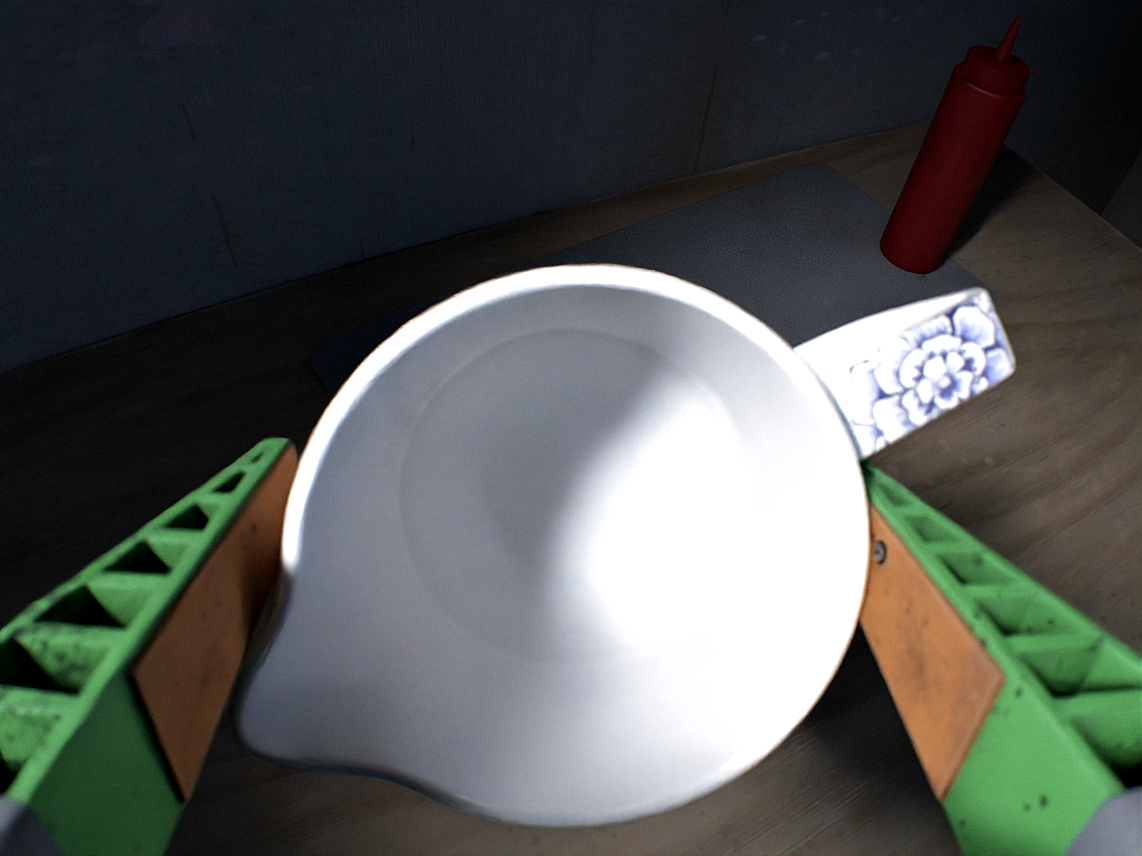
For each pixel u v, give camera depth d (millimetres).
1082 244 652
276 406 469
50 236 426
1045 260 629
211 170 452
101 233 443
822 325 545
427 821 326
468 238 585
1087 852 59
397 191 534
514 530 177
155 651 74
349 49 439
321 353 495
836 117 702
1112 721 69
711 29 557
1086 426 507
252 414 464
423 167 530
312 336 509
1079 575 429
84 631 73
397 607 133
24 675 73
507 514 176
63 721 61
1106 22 795
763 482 141
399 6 434
